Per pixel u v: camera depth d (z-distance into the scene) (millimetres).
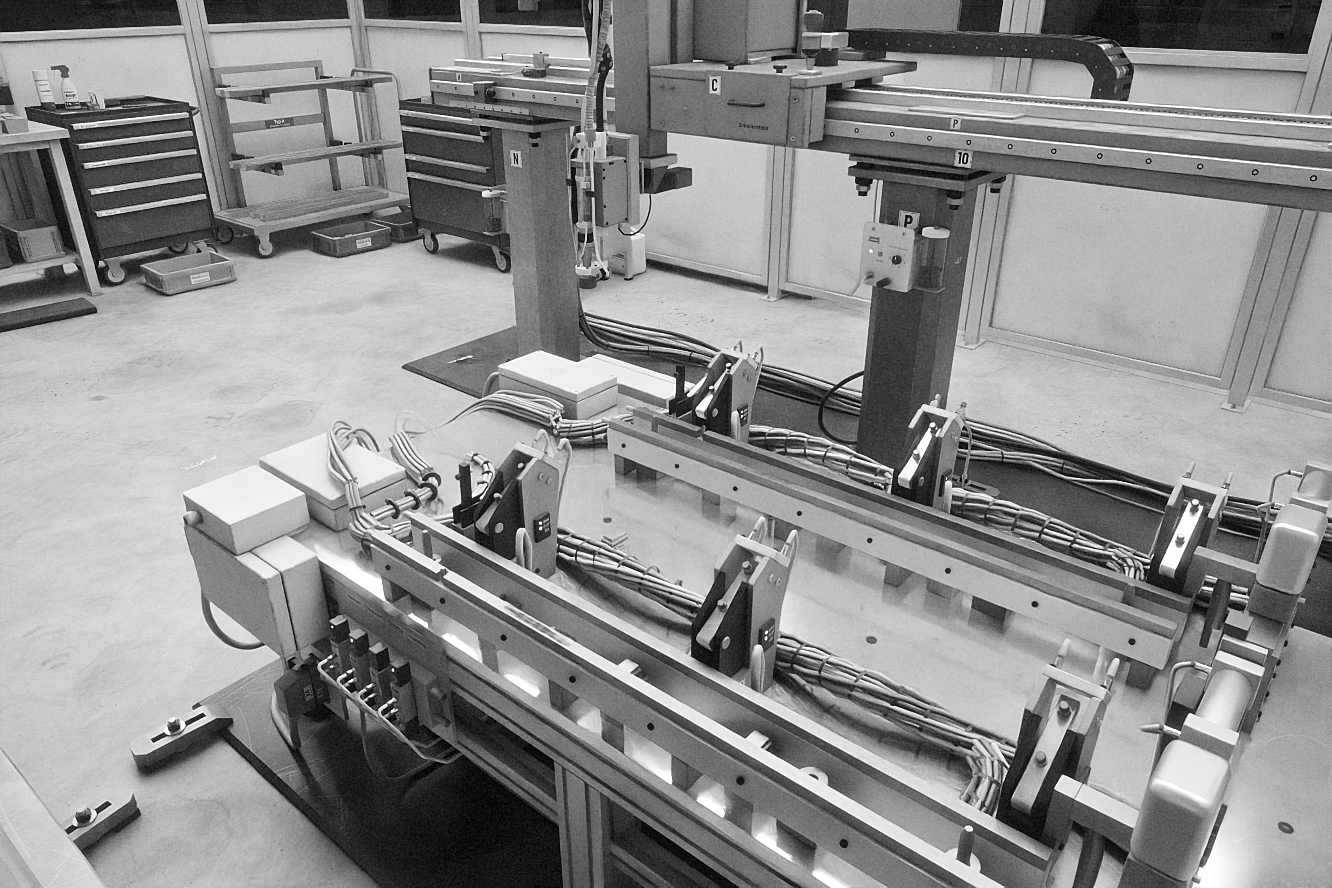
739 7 2724
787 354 4252
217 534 1793
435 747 2066
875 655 1526
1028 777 1074
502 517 1600
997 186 2626
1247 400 3758
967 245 2672
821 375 4028
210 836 1878
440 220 5568
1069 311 4026
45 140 4698
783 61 2888
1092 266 3902
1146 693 1444
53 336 4497
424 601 1585
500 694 1527
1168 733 990
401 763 2024
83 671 2326
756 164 4788
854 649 1540
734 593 1354
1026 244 4047
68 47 5202
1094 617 1467
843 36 2710
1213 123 2092
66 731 2141
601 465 2121
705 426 2037
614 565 1648
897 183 2569
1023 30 3746
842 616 1620
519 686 1463
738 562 1392
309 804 1925
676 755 1267
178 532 2906
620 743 1353
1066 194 3871
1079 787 1033
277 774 1997
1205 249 3613
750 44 2791
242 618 1851
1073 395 3828
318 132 6462
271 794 1974
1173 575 1480
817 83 2478
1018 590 1537
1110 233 3813
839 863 1170
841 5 2660
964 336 4455
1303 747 1342
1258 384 3638
